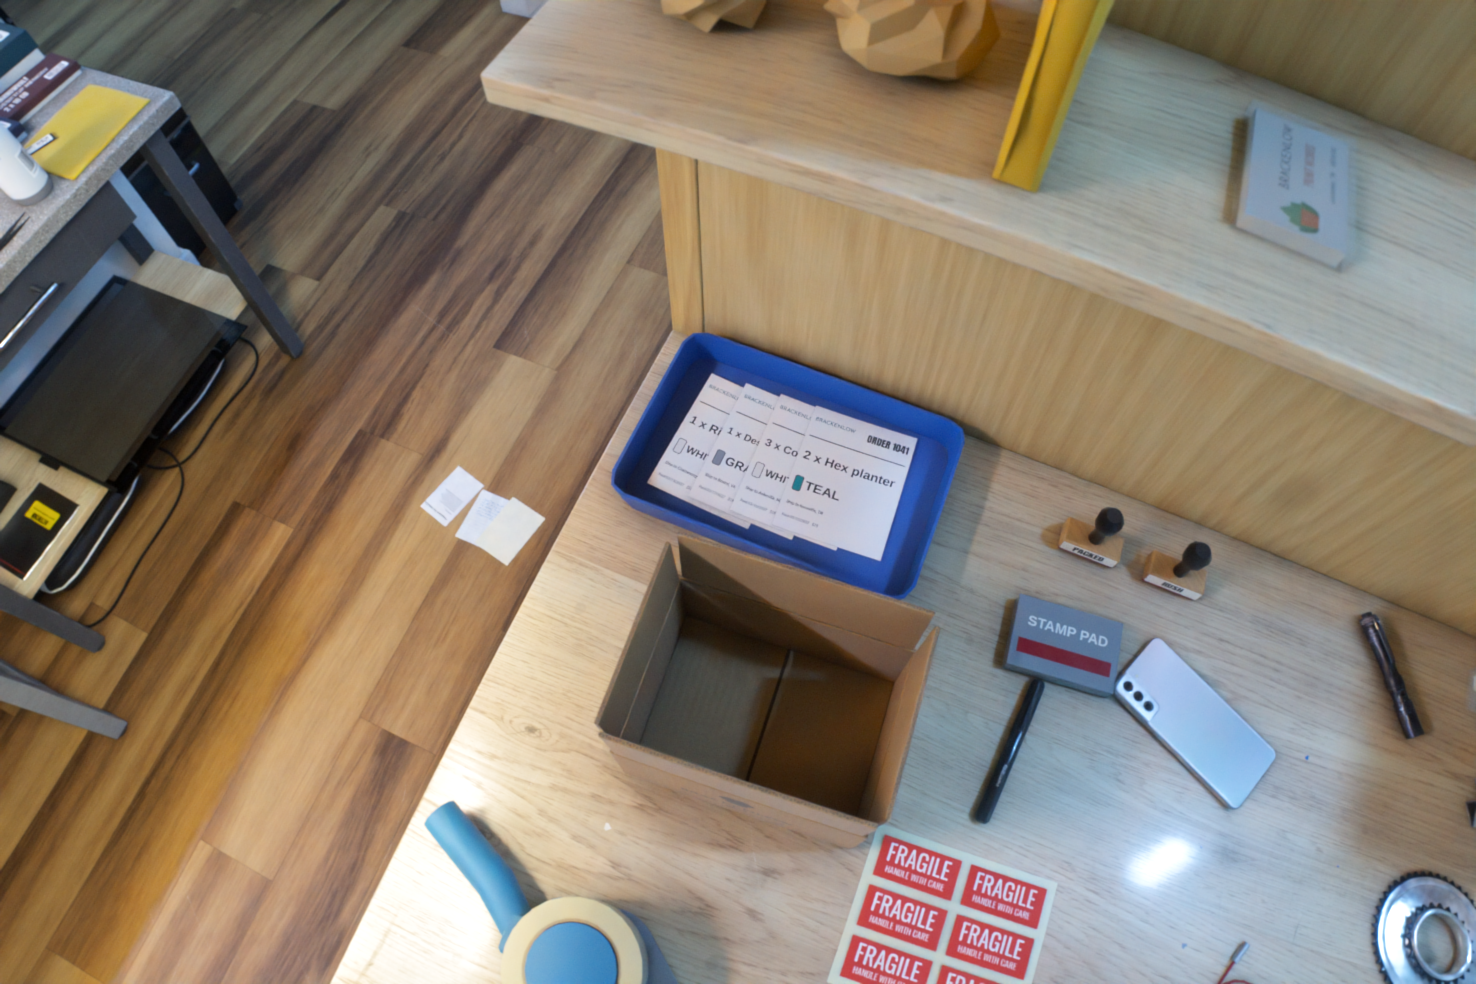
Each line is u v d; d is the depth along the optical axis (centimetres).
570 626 78.0
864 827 55.7
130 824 150.4
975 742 75.0
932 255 68.7
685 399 88.0
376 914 66.8
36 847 147.3
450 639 169.4
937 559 82.1
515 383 194.6
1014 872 70.4
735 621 75.0
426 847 69.4
